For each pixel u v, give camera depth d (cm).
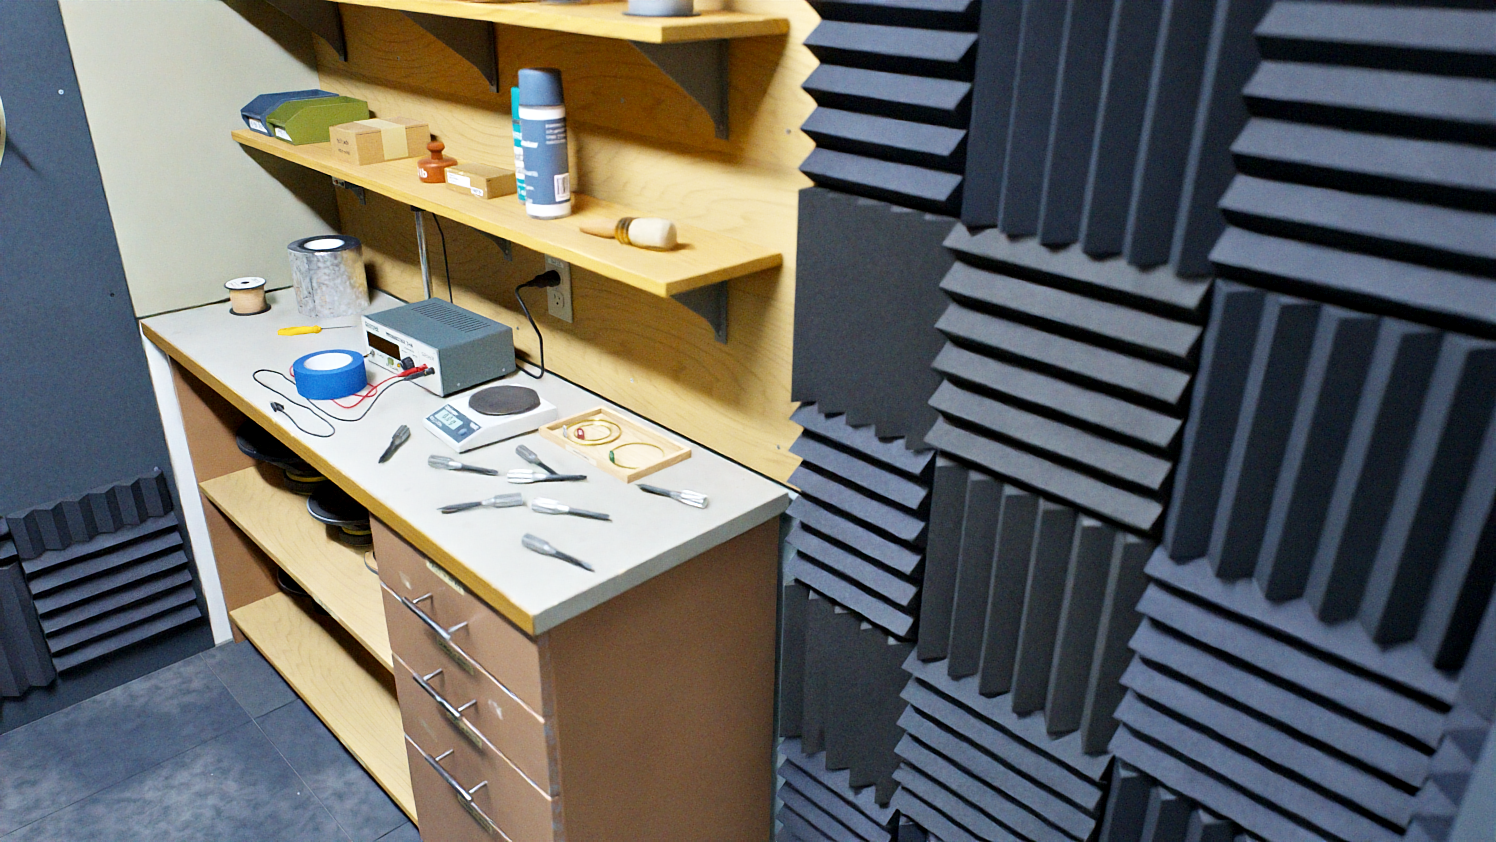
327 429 174.6
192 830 204.6
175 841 202.1
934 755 150.3
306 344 209.2
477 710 154.3
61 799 211.3
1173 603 115.6
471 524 147.9
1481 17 82.3
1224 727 113.9
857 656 158.0
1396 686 102.1
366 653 239.6
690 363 167.0
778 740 181.8
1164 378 108.6
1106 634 120.7
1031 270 115.1
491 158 191.2
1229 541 107.2
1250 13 92.9
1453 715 93.9
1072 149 108.4
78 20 197.6
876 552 144.7
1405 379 92.1
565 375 194.6
